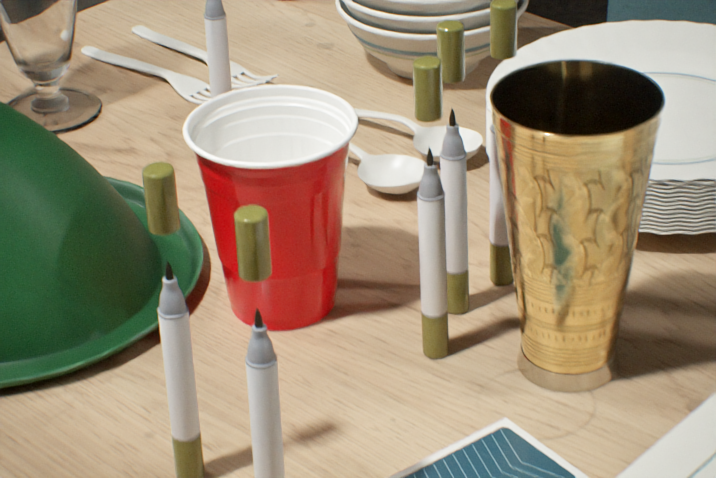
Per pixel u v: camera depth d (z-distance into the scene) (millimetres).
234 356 929
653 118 807
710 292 967
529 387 895
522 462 823
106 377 916
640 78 850
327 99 943
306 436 866
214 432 871
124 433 873
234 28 1308
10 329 916
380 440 861
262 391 753
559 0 2696
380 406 885
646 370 904
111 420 883
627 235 843
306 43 1279
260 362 746
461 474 817
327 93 942
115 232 964
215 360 926
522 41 1269
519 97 864
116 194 996
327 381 906
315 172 891
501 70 1104
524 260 856
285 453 854
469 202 1065
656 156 1030
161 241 1030
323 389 900
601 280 850
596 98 871
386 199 1072
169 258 1012
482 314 956
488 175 1094
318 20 1315
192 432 819
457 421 872
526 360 899
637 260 999
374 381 904
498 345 929
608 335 879
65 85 1231
